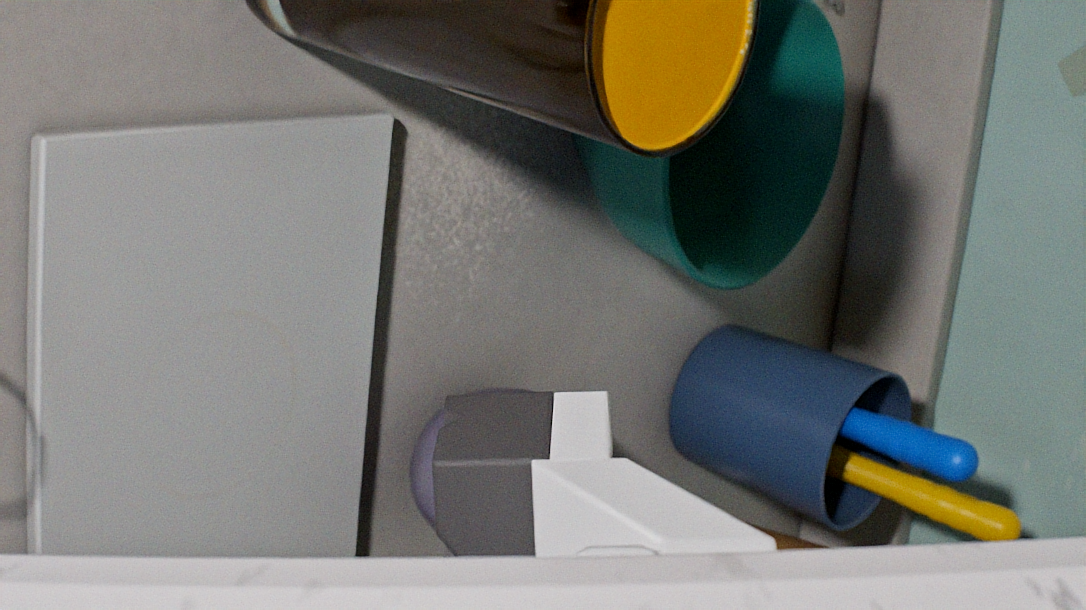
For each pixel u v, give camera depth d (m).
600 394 0.131
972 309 0.713
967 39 0.675
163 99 0.430
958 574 0.080
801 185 0.583
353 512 0.525
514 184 0.551
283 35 0.456
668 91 0.364
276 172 0.459
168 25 0.425
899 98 0.705
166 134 0.425
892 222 0.719
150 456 0.452
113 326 0.430
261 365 0.475
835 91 0.571
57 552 0.435
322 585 0.082
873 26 0.707
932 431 0.580
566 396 0.131
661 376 0.655
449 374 0.554
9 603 0.080
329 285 0.488
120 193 0.419
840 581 0.080
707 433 0.650
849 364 0.633
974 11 0.670
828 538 0.774
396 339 0.529
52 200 0.403
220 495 0.477
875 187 0.722
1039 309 0.688
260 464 0.486
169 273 0.439
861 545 0.760
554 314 0.589
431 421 0.533
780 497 0.636
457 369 0.556
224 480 0.477
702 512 0.107
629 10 0.345
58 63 0.402
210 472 0.472
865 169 0.725
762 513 0.755
